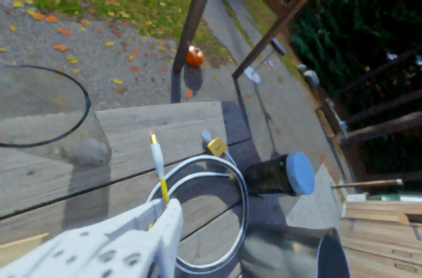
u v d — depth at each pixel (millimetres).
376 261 1462
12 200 129
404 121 3076
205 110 348
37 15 822
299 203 1791
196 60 1458
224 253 247
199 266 209
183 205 241
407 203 1987
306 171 225
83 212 162
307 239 176
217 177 285
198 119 326
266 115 2062
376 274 1340
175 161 263
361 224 2087
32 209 148
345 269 185
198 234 236
